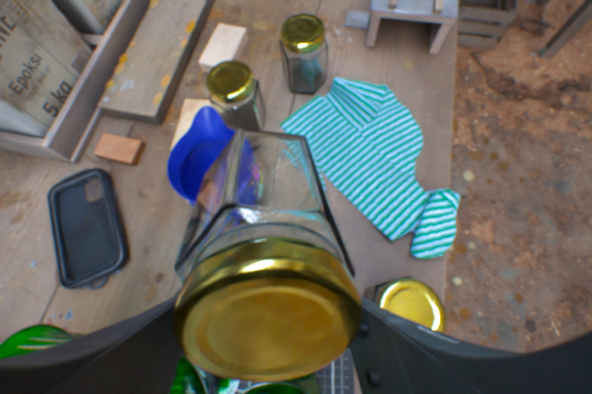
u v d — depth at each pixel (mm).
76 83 478
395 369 84
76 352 63
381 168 445
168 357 105
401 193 420
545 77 1484
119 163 486
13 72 391
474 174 1331
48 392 51
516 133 1389
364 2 581
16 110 403
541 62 1513
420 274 397
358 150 461
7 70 384
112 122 516
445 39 536
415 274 397
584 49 1525
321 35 420
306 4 589
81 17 489
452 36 537
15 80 395
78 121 482
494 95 1470
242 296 90
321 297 93
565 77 1476
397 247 411
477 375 54
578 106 1419
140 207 456
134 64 520
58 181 481
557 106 1426
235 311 94
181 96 527
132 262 427
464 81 1510
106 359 67
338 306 96
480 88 1489
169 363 106
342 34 556
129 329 80
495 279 1171
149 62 520
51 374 52
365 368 108
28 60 406
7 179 488
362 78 517
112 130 510
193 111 484
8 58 383
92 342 71
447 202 394
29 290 421
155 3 571
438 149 460
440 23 471
